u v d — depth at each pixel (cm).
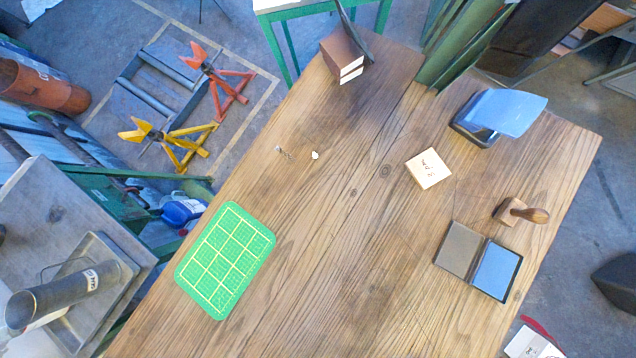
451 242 33.8
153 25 177.0
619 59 126.3
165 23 175.9
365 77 41.3
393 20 153.2
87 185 65.3
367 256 35.0
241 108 152.7
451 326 31.8
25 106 129.3
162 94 162.5
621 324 105.7
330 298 34.4
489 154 36.0
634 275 99.0
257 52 160.5
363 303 33.7
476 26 25.3
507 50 8.8
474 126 33.7
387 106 39.7
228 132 150.1
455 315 32.1
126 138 98.7
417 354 31.6
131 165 153.4
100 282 47.2
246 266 36.5
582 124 125.7
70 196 57.9
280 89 152.2
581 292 110.0
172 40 169.9
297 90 42.3
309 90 42.1
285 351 33.6
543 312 110.1
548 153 35.1
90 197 57.4
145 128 104.2
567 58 134.3
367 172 37.7
